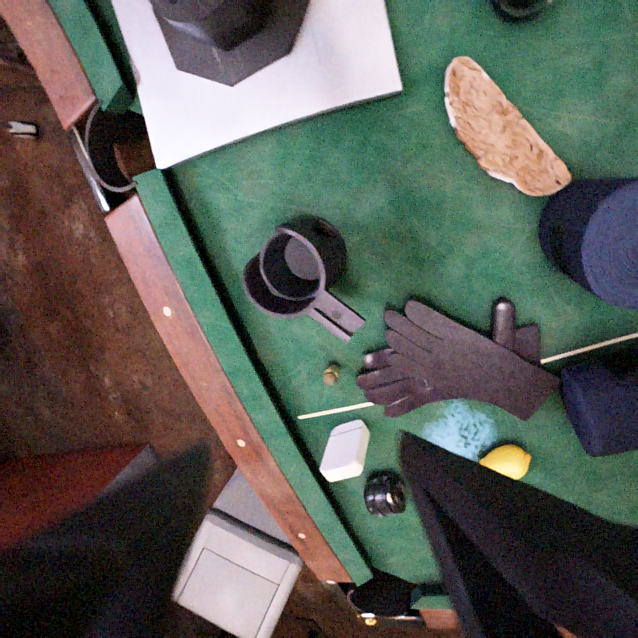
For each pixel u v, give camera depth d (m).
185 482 0.078
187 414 1.757
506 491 0.062
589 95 0.292
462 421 0.472
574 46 0.282
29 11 0.378
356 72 0.335
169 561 0.067
